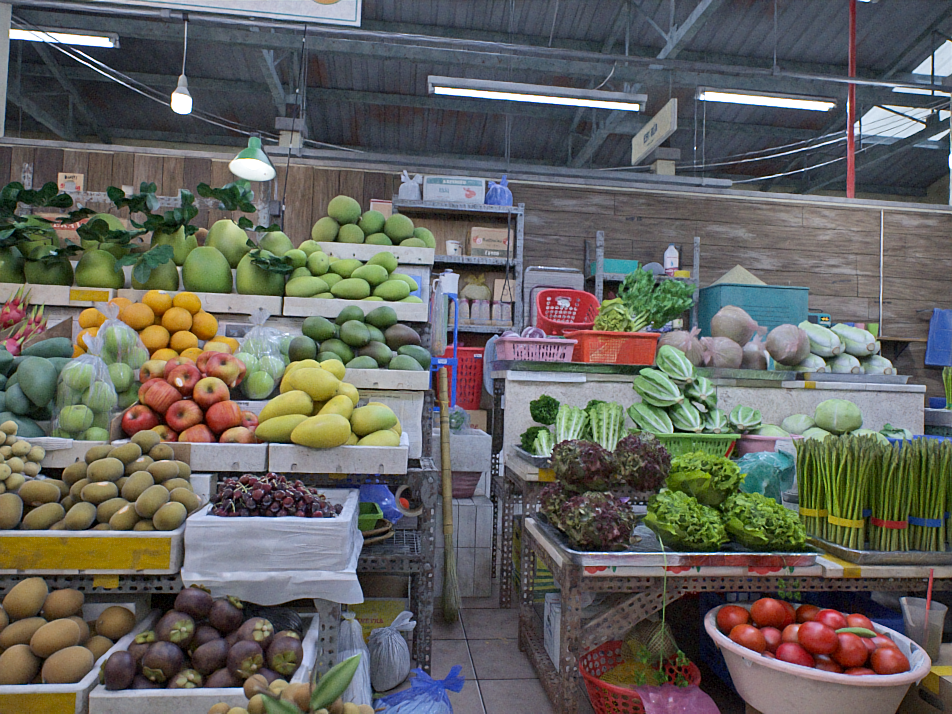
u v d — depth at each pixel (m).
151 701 1.118
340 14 2.269
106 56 7.451
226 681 1.164
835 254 4.780
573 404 2.569
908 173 9.724
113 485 1.389
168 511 1.325
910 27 7.013
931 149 8.918
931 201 10.001
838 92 5.545
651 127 5.352
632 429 2.408
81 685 1.118
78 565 1.283
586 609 1.991
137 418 1.635
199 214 4.262
